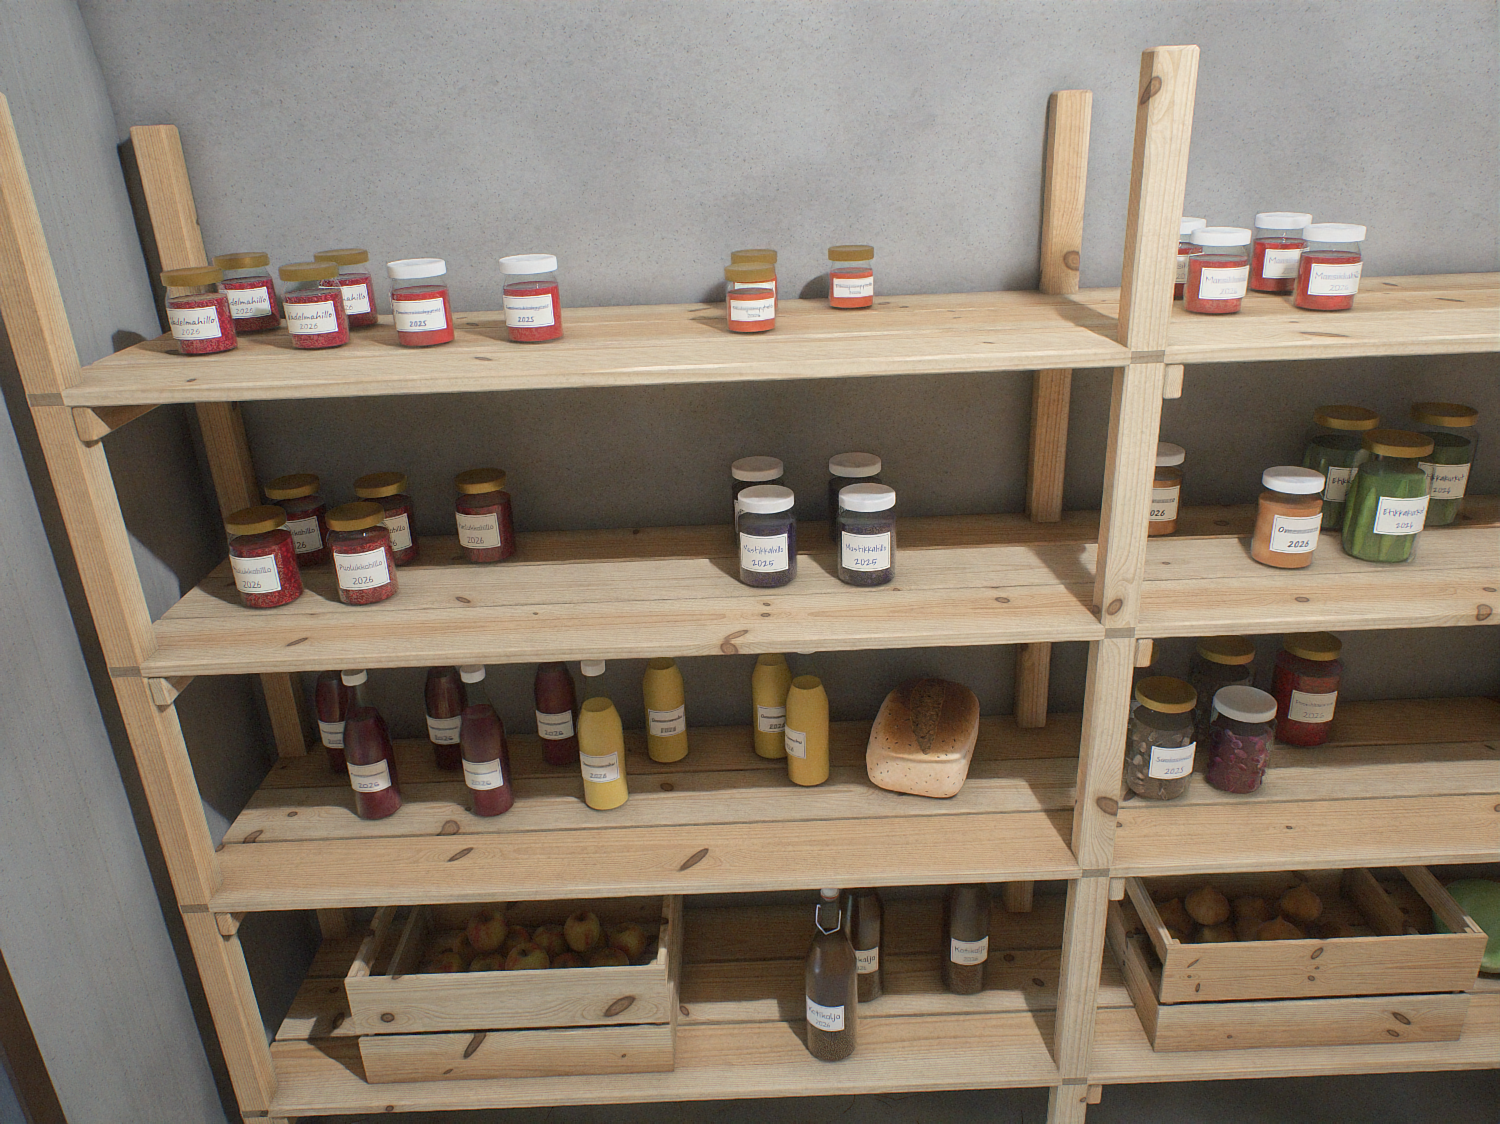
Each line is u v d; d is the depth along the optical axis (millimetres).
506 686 1807
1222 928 1795
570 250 1542
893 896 1986
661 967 1575
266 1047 1617
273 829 1613
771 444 1655
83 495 1249
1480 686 1837
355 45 1432
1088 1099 1639
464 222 1525
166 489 1561
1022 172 1512
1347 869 1909
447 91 1461
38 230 1169
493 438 1645
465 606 1459
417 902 1477
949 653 1797
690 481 1676
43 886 1264
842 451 1661
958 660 1802
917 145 1496
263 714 1820
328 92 1459
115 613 1306
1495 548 1507
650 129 1483
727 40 1439
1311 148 1506
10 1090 1193
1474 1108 1906
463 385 1207
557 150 1491
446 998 1587
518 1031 1622
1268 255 1449
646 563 1564
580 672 1799
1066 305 1455
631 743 1795
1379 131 1499
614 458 1660
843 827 1570
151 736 1371
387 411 1626
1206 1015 1623
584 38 1433
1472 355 1620
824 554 1572
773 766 1722
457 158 1493
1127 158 1507
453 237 1533
